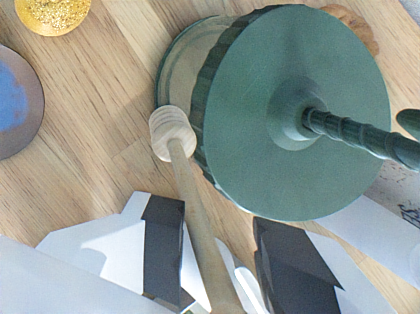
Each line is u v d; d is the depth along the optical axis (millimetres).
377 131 157
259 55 206
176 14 318
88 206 299
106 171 303
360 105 215
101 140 304
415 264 246
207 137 199
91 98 305
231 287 55
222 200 316
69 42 305
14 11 300
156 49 314
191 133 121
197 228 69
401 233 255
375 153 157
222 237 315
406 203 293
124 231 59
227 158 201
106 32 309
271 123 204
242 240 317
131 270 60
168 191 310
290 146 205
